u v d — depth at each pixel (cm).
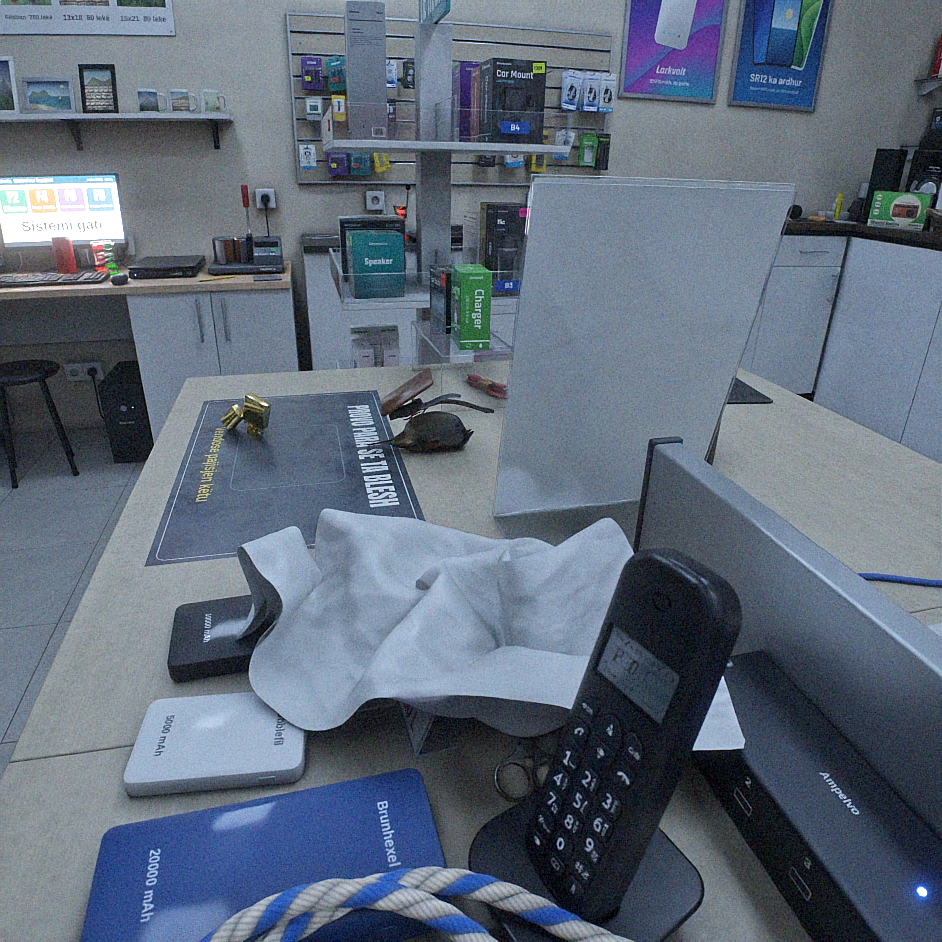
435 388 96.2
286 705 37.4
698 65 315.7
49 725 37.4
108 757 35.5
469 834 32.0
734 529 40.8
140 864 27.3
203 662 40.8
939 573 53.8
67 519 236.8
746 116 332.8
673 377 56.6
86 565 210.2
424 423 73.1
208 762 34.0
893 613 30.9
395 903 24.8
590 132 316.0
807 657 35.2
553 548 39.2
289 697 38.1
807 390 363.9
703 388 58.2
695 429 61.0
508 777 35.1
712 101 324.1
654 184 45.7
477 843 29.7
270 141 286.3
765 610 38.4
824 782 30.0
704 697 23.0
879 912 24.3
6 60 242.8
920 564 55.0
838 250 331.4
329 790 31.1
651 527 51.3
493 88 105.5
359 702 32.4
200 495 64.2
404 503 63.5
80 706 38.8
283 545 41.2
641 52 307.0
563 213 45.5
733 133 334.9
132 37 257.6
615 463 61.2
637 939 25.5
